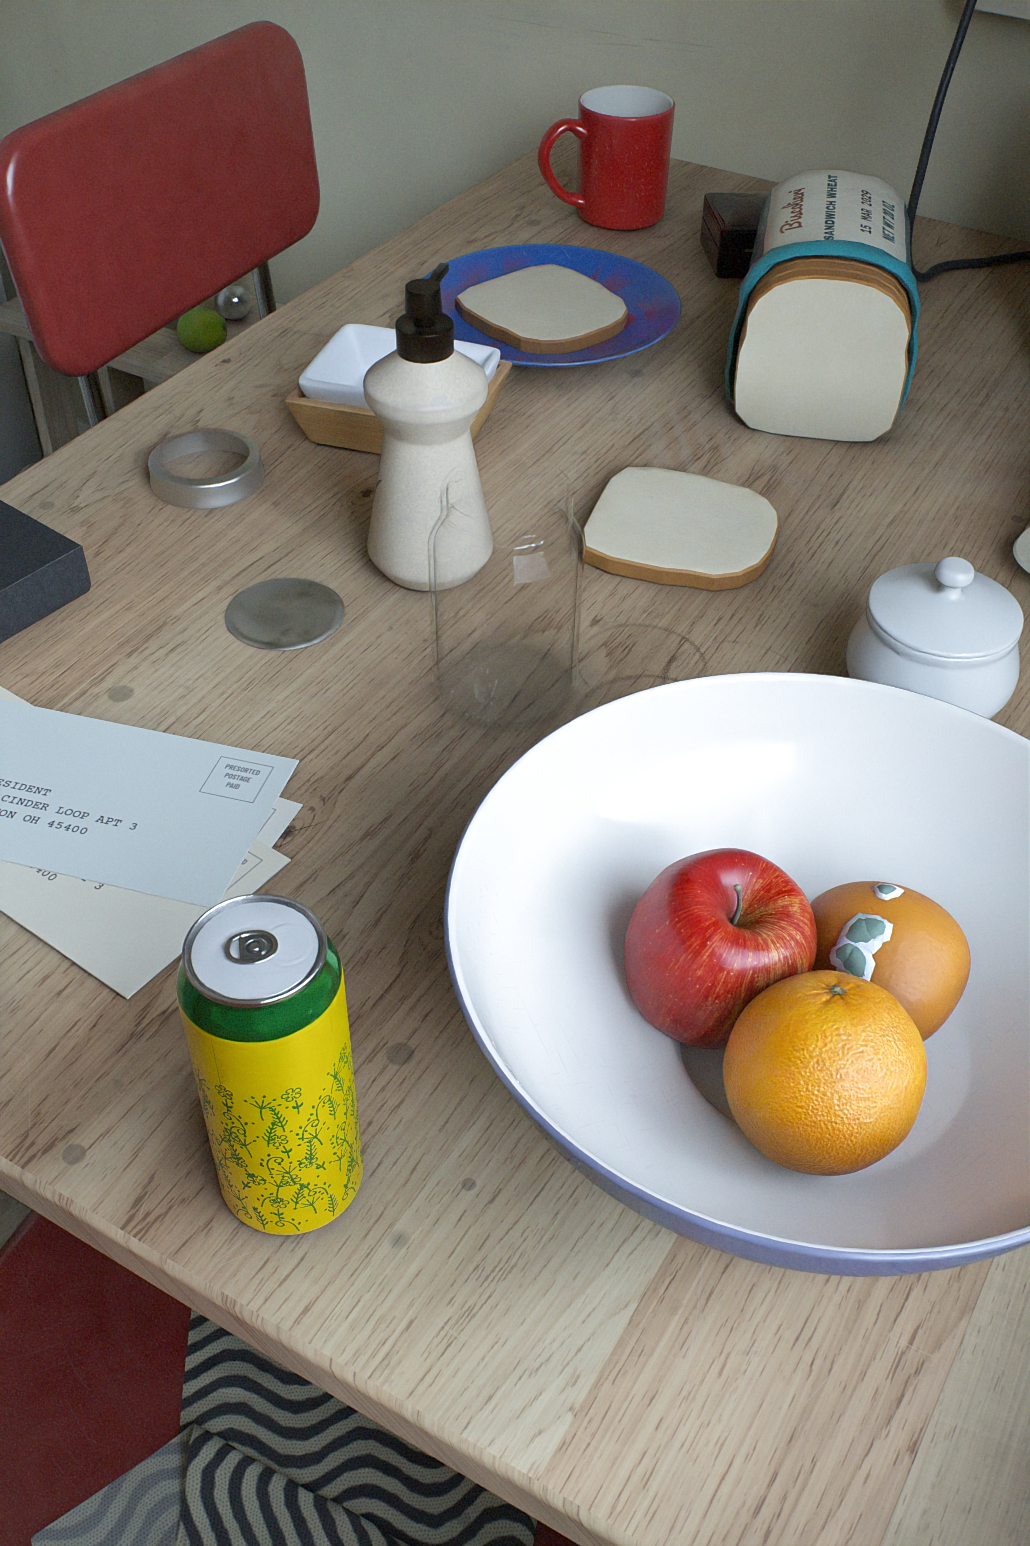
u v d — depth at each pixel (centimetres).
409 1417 52.1
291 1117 51.2
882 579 77.0
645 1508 49.7
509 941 60.8
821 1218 53.8
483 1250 56.7
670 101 121.2
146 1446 79.4
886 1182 56.2
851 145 132.4
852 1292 55.6
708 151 139.6
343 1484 77.9
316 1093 51.1
